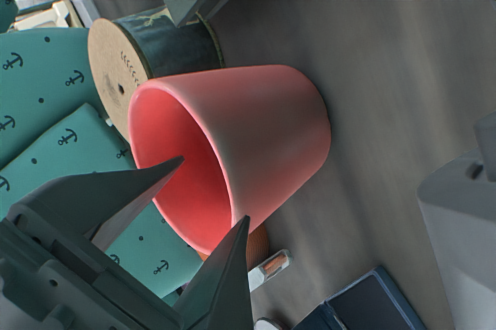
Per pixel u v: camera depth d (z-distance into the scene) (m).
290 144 0.214
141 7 0.309
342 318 0.333
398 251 0.254
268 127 0.201
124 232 0.445
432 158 0.198
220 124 0.184
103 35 0.254
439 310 0.254
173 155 0.270
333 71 0.213
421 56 0.171
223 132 0.184
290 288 0.387
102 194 0.124
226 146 0.185
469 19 0.147
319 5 0.194
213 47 0.266
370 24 0.181
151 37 0.245
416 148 0.202
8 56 0.352
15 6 0.361
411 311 0.271
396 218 0.241
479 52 0.152
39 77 0.369
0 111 0.359
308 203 0.298
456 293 0.072
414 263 0.249
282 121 0.207
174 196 0.278
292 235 0.337
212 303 0.134
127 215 0.148
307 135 0.222
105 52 0.266
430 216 0.068
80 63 0.384
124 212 0.136
